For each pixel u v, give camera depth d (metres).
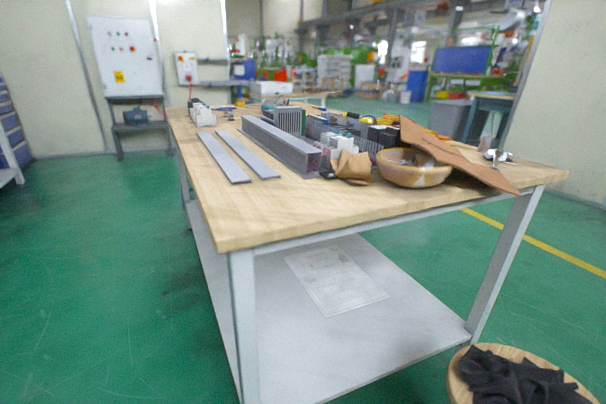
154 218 2.265
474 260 1.795
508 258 0.880
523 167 0.776
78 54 3.325
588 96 2.376
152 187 2.827
